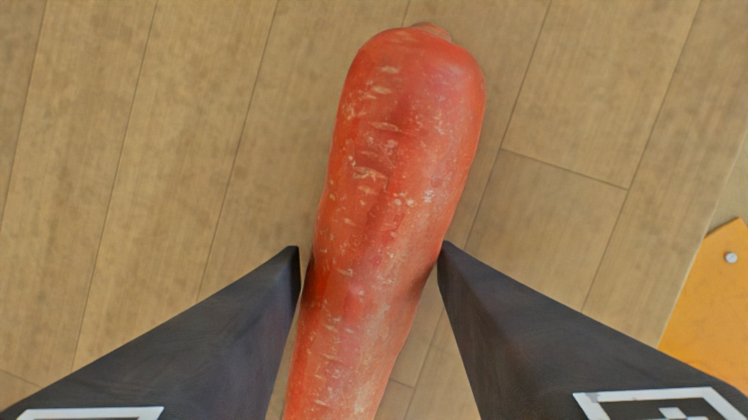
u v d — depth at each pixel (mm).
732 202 1000
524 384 82
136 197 201
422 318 190
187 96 194
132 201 202
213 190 196
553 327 99
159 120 196
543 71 174
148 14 192
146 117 197
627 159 173
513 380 86
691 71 167
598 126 173
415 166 143
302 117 188
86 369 88
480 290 123
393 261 150
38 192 208
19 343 217
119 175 201
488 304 114
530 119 176
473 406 190
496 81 176
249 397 102
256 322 113
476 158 180
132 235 203
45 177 206
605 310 180
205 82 192
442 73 140
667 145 171
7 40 202
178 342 98
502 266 183
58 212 207
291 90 187
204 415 77
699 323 1021
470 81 144
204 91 192
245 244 197
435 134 142
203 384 82
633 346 89
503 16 174
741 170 991
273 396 202
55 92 201
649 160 172
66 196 206
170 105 195
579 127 174
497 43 175
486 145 179
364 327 156
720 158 168
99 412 73
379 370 165
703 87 167
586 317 104
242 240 197
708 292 1012
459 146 146
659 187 172
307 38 184
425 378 192
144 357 92
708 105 167
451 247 169
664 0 166
